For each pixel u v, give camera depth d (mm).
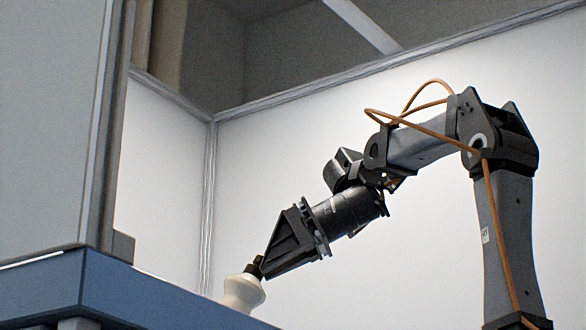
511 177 1245
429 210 1993
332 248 2100
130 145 2187
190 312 603
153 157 2242
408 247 1990
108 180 573
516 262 1207
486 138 1259
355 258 2056
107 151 583
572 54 1930
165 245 2203
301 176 2223
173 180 2280
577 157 1844
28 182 586
